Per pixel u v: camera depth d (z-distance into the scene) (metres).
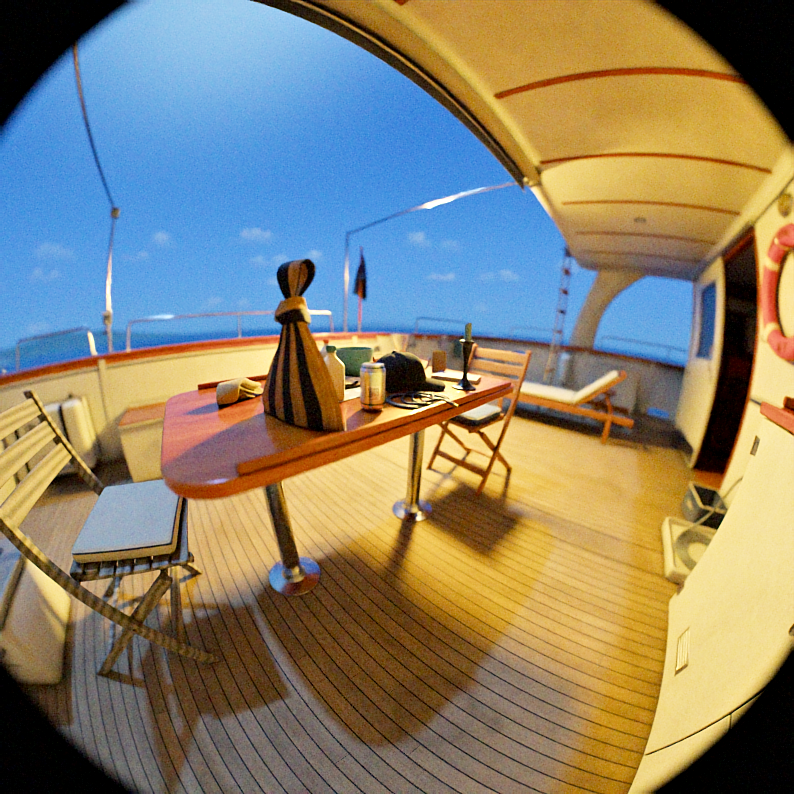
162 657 0.401
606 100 0.450
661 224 1.217
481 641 0.637
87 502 0.930
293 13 0.210
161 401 1.687
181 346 1.773
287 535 0.820
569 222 1.823
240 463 0.358
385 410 0.707
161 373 1.702
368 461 1.926
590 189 1.208
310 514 1.310
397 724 0.376
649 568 0.733
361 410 0.701
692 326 1.878
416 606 0.803
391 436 0.579
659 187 0.831
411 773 0.227
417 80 0.562
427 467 1.827
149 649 0.403
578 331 3.716
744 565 0.188
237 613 0.677
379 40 0.392
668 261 1.798
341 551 1.073
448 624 0.719
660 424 2.612
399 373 0.878
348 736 0.332
